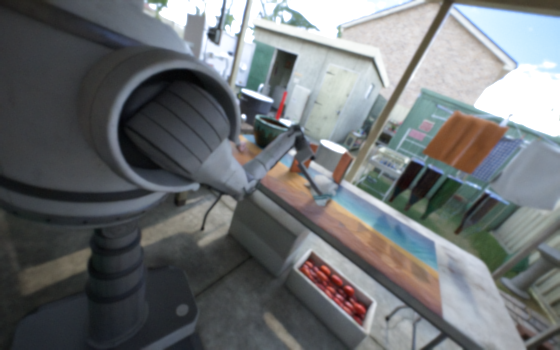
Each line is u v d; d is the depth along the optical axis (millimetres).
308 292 1319
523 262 2828
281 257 1400
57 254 1121
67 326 726
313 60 5743
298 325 1242
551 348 1736
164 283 961
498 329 741
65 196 341
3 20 241
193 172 309
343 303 1354
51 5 241
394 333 1423
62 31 254
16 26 243
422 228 1293
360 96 5621
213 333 1057
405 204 3868
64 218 363
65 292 992
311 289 1300
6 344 793
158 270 1107
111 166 246
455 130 2565
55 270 1055
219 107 293
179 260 1337
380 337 1361
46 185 328
